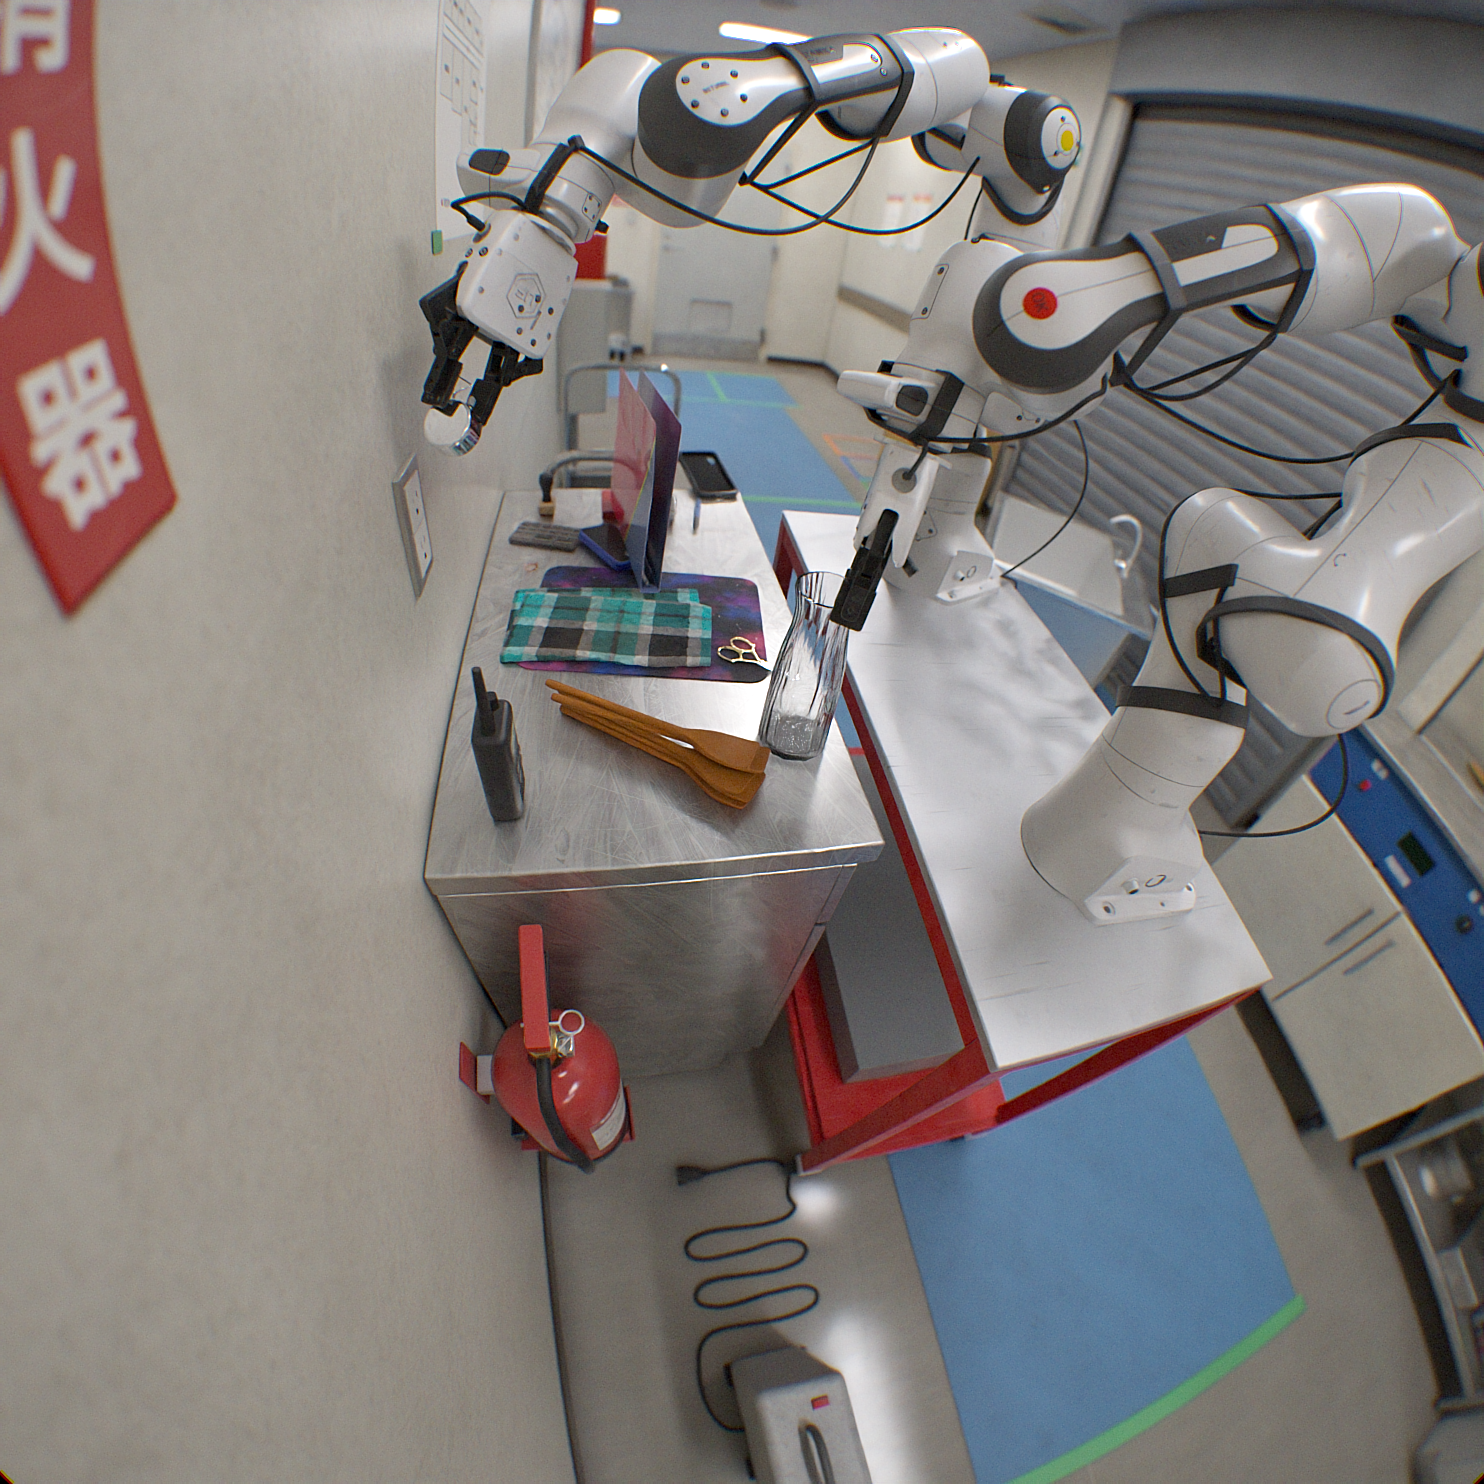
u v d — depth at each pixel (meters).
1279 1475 0.494
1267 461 1.624
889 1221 0.991
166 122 0.115
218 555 0.223
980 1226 0.985
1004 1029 0.470
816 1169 0.953
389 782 0.463
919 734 0.716
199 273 0.170
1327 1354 0.680
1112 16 1.446
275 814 0.275
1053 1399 0.726
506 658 0.744
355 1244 0.263
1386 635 0.279
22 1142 0.085
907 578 0.938
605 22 2.683
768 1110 1.133
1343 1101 0.974
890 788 0.675
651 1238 0.930
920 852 0.598
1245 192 1.390
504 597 0.847
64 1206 0.091
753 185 0.444
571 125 0.366
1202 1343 0.768
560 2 0.956
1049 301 0.324
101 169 0.094
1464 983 0.755
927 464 0.480
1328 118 0.970
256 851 0.253
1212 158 1.466
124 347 0.136
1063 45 1.922
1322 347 1.325
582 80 0.353
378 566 0.442
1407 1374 0.563
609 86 0.356
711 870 0.602
